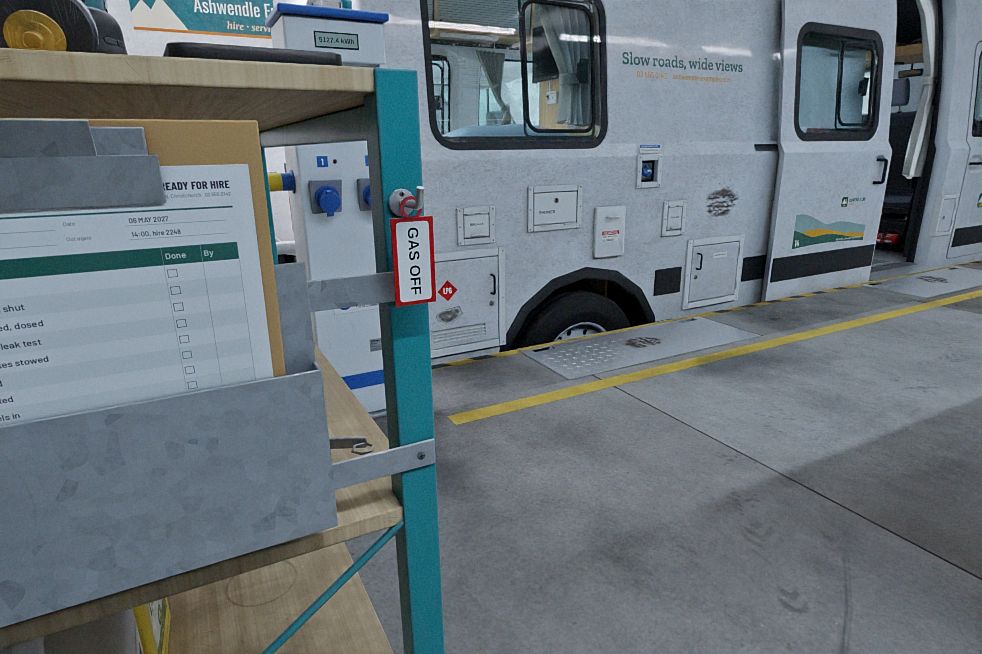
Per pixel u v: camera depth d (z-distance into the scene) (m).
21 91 0.394
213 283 0.389
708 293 3.102
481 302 2.457
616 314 2.867
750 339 2.567
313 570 0.983
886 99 3.353
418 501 0.547
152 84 0.373
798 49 2.959
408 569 0.562
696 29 2.748
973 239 4.315
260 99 0.477
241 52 0.440
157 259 0.368
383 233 0.471
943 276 3.735
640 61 2.624
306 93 0.434
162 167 0.352
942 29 3.819
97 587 0.406
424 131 2.208
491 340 2.529
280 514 0.457
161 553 0.421
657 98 2.701
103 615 0.440
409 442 0.526
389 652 0.820
